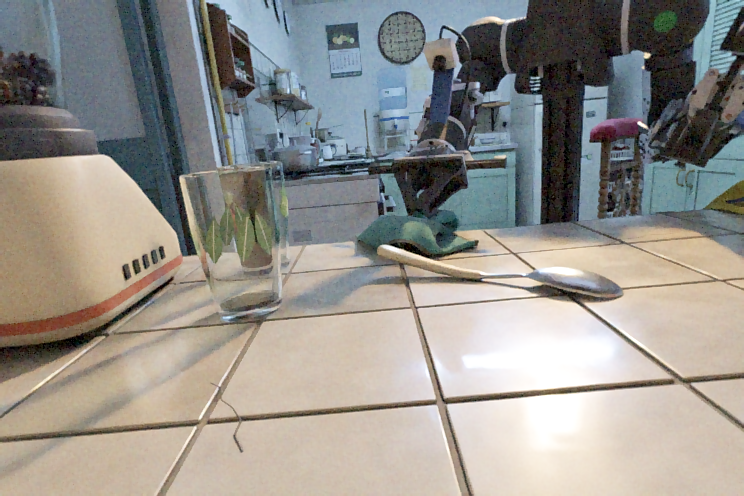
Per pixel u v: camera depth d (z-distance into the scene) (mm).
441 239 470
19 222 255
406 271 374
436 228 429
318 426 178
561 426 165
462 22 3847
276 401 198
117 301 298
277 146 2533
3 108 268
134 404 206
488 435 164
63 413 204
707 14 609
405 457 157
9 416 206
